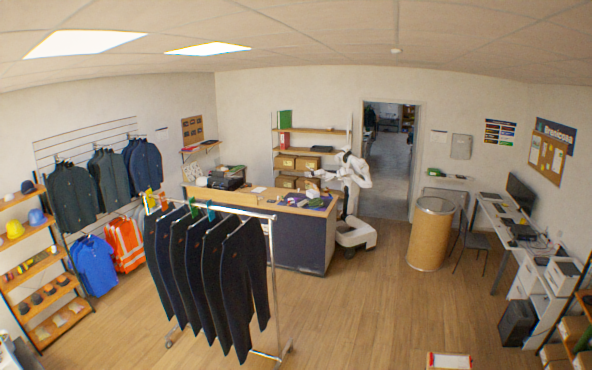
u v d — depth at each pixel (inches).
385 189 255.58
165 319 108.17
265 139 209.97
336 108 184.46
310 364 89.99
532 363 69.89
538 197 120.00
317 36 69.46
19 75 49.60
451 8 33.45
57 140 96.08
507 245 104.59
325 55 116.91
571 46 32.38
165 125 165.53
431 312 109.89
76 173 96.75
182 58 98.43
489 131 152.80
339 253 160.50
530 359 72.02
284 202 138.27
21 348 59.69
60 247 94.69
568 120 89.76
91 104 111.91
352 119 183.25
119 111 129.75
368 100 174.86
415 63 129.14
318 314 115.17
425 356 87.83
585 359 43.23
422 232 134.59
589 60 35.80
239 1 36.19
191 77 181.46
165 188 172.25
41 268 79.04
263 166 218.12
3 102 67.15
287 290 130.96
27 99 78.15
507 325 84.81
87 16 28.39
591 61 35.80
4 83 51.42
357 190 147.68
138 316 107.48
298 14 45.93
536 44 40.47
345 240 149.66
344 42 78.70
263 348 97.34
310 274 141.68
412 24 48.02
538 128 122.18
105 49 54.13
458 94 153.41
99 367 76.71
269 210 135.13
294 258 139.66
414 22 46.16
